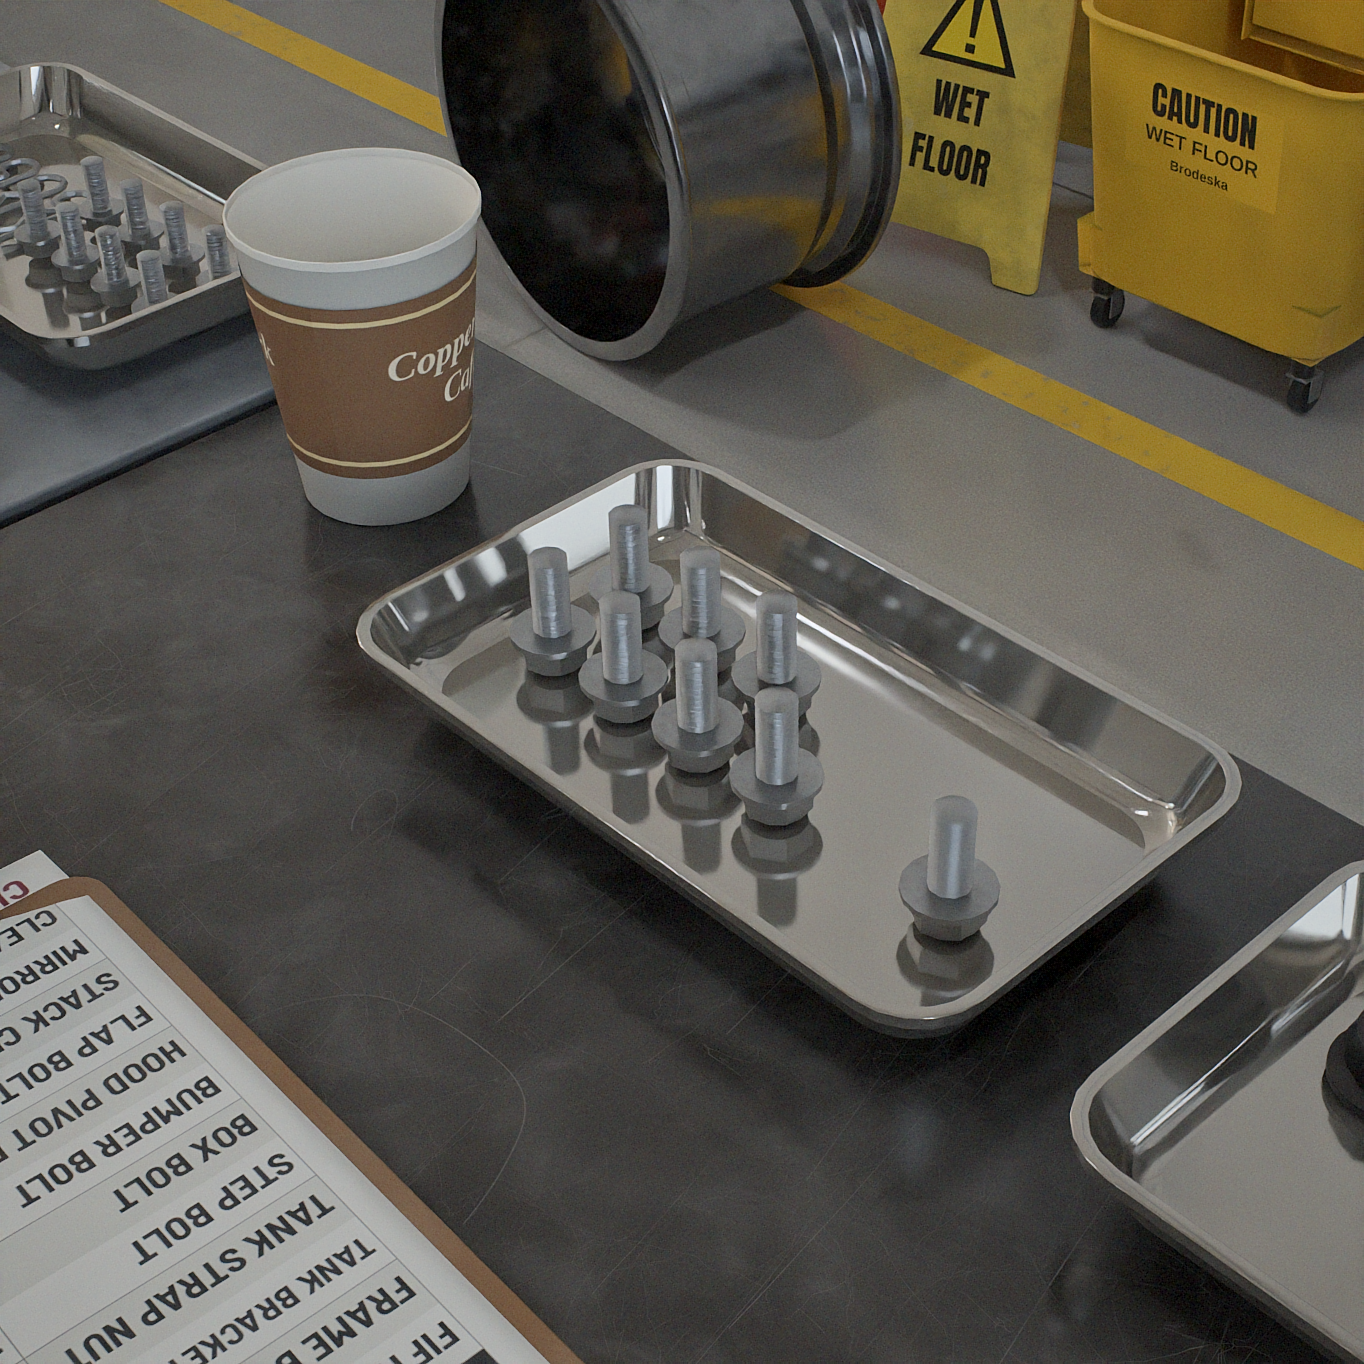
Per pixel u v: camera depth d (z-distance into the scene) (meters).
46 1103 0.589
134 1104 0.588
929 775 0.672
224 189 0.974
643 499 0.764
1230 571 2.324
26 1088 0.593
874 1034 0.605
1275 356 2.660
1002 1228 0.554
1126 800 0.659
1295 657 2.208
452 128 2.749
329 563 0.785
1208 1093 0.569
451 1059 0.602
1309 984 0.594
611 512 0.711
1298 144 2.342
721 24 2.402
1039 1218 0.556
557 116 2.817
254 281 0.747
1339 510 2.405
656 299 2.743
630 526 0.707
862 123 2.511
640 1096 0.590
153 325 0.867
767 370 2.667
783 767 0.643
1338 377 2.619
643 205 2.854
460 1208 0.563
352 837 0.673
